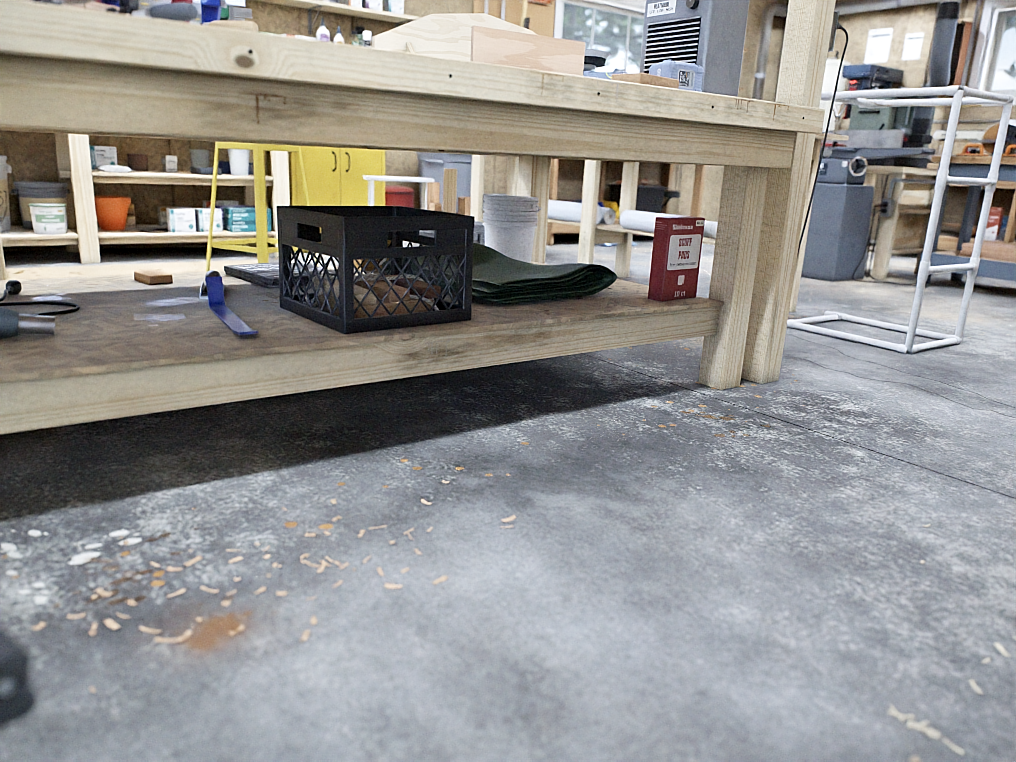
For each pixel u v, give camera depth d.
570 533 1.358
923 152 4.313
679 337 2.181
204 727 0.864
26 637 1.005
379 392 2.112
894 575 1.267
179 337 1.518
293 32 4.980
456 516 1.402
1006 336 3.304
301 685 0.940
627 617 1.114
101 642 1.002
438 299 1.737
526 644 1.040
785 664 1.024
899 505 1.540
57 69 1.109
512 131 1.588
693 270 2.243
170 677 0.943
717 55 2.182
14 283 1.848
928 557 1.333
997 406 2.258
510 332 1.819
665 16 2.250
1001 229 6.045
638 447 1.791
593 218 4.243
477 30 1.653
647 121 1.798
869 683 0.994
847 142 4.801
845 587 1.223
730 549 1.328
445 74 1.405
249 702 0.907
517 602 1.138
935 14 6.577
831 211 4.703
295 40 1.236
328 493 1.472
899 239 5.107
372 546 1.281
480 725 0.887
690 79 1.980
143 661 0.970
